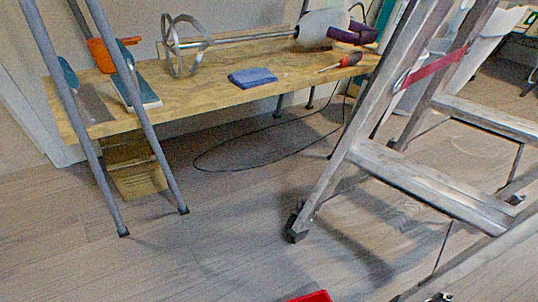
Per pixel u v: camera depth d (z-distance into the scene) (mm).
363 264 695
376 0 1017
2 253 698
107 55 622
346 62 698
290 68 703
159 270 674
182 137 1053
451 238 754
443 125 1144
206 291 640
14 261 683
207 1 758
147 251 709
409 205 835
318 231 762
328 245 732
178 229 759
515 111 1234
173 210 805
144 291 637
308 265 690
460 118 632
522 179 606
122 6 678
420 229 773
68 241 726
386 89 413
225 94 602
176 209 808
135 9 695
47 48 362
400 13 687
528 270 692
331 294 640
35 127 787
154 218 783
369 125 474
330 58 754
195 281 656
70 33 671
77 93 580
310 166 950
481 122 605
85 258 693
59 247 713
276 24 817
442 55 963
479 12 464
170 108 558
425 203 451
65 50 691
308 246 728
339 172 547
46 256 694
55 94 587
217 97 593
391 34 727
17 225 758
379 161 468
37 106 757
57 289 637
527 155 1015
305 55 765
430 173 450
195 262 690
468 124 632
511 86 1407
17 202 815
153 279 657
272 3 846
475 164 974
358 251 721
